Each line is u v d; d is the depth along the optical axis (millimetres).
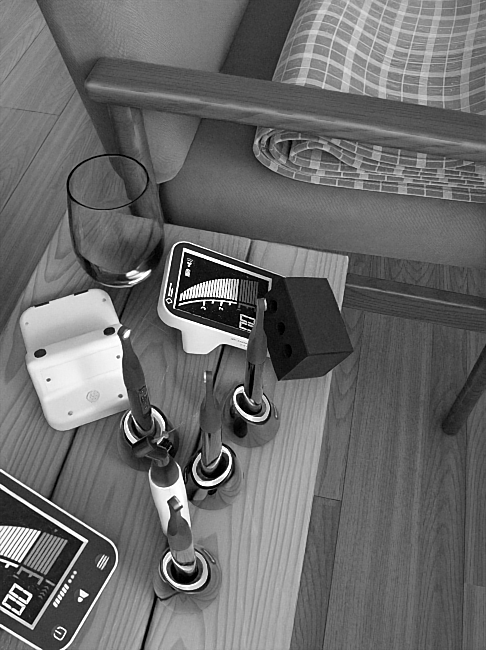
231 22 924
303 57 767
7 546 439
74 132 1450
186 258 577
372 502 970
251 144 807
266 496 511
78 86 681
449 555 926
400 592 894
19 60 1611
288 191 760
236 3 942
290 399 562
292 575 475
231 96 595
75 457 524
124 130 652
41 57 1621
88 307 589
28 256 1231
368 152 712
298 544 489
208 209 789
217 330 547
